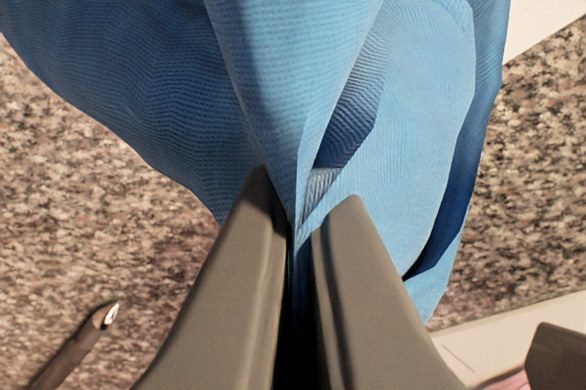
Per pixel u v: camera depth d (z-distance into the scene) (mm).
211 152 104
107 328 446
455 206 107
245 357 68
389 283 75
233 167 102
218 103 105
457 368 493
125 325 462
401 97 96
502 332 465
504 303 452
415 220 98
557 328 272
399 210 95
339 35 85
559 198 390
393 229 95
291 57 84
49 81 134
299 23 84
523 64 331
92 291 439
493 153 368
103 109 119
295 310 83
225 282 75
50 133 355
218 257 78
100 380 505
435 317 460
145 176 376
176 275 429
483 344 474
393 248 97
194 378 66
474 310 456
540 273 432
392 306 73
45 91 338
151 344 477
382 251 79
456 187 109
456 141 114
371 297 74
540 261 425
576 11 312
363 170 89
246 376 66
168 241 409
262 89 85
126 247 412
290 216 81
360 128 92
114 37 117
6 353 482
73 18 123
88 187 380
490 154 368
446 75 105
